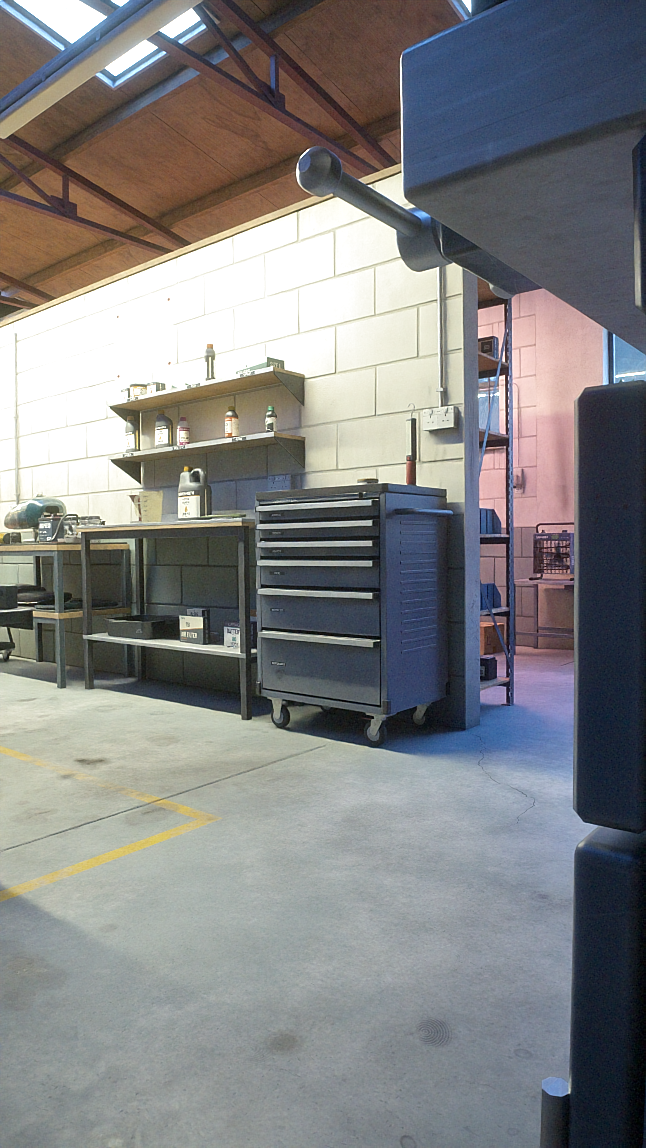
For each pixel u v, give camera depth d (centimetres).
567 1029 117.6
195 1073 108.7
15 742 301.7
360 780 249.4
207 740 303.6
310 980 133.1
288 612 310.9
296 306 365.4
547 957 139.2
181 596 427.1
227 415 374.7
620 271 23.8
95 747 293.8
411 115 18.5
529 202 18.9
